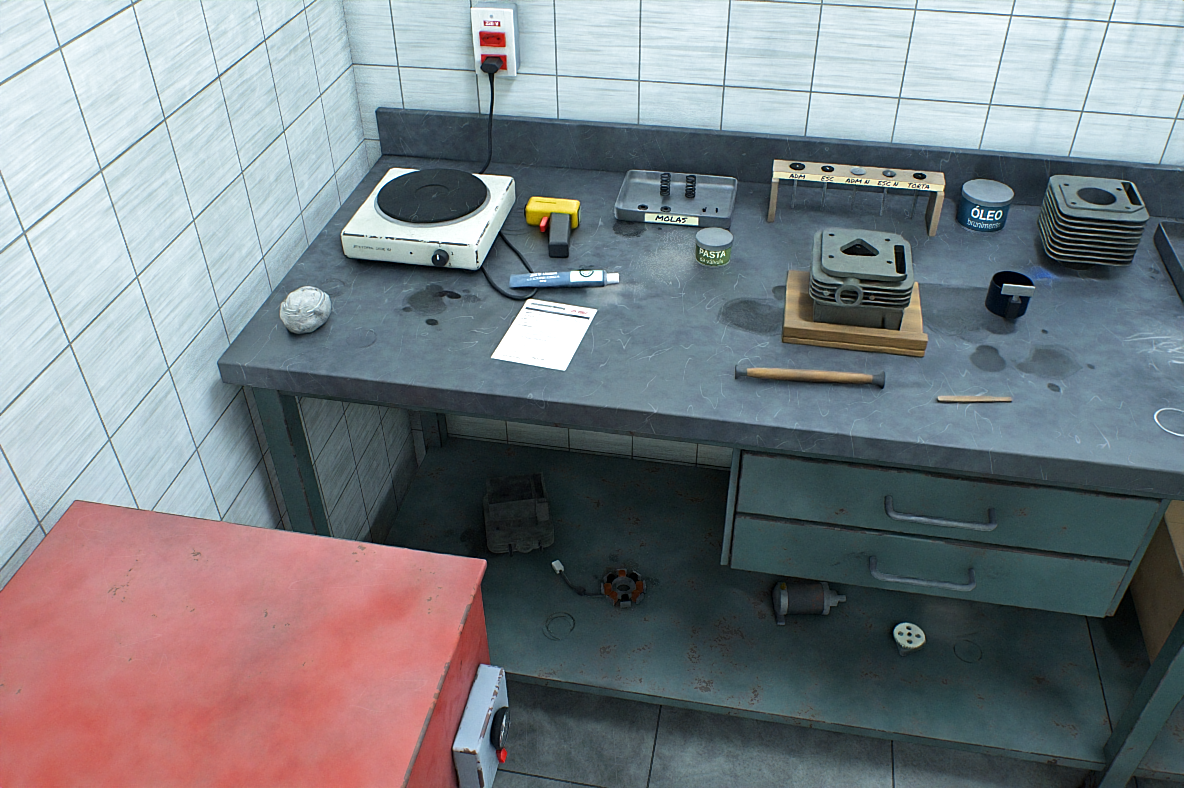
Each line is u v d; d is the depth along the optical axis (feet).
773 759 6.194
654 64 5.716
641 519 7.046
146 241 4.240
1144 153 5.480
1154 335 4.727
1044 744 5.621
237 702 3.093
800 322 4.673
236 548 3.596
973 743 5.637
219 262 4.840
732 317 4.882
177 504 4.709
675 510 7.110
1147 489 4.080
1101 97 5.340
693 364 4.594
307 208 5.705
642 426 4.398
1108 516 4.383
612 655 6.151
